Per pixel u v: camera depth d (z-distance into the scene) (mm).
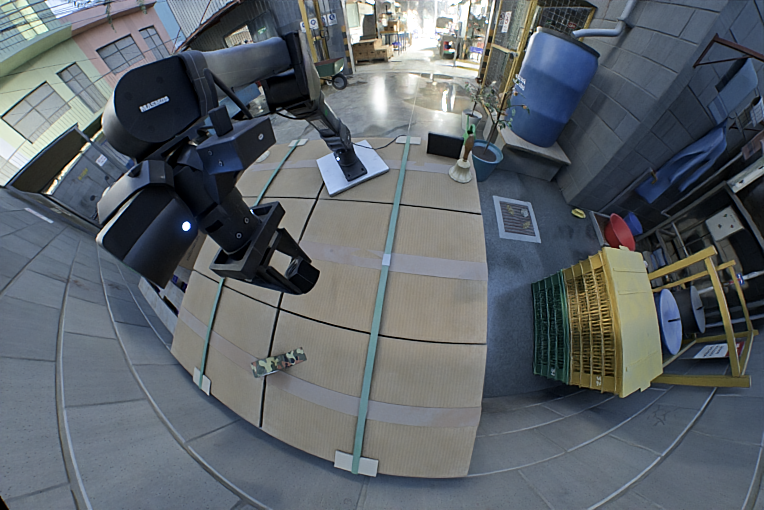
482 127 1886
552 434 276
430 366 325
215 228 121
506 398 666
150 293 458
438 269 426
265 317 368
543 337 767
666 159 458
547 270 1049
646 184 702
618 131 634
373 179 569
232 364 296
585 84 624
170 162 71
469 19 3046
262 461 150
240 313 366
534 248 1132
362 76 3092
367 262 438
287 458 190
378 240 465
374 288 408
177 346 280
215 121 60
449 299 393
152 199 50
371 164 581
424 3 8843
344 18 2053
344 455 215
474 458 267
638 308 330
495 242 1164
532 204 1321
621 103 532
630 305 345
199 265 429
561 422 321
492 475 190
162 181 53
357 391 300
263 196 561
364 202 525
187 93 58
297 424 247
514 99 1113
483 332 353
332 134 402
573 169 1210
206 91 70
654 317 290
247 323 356
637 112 431
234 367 293
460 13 3318
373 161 589
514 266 1078
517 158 1360
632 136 536
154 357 202
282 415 253
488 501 116
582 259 1066
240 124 81
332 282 414
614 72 483
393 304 391
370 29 3581
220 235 124
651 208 891
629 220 991
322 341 350
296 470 166
